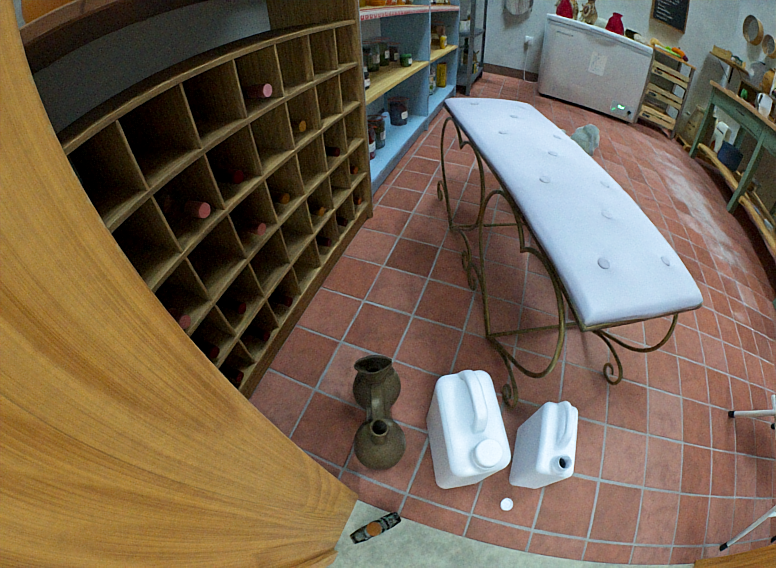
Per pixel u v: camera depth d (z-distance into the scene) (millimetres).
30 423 53
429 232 1251
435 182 1479
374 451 648
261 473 204
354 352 941
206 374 133
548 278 1081
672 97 1893
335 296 1073
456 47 1989
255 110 570
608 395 789
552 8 2127
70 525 62
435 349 932
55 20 134
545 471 526
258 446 193
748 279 1016
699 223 1307
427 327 981
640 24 1735
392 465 673
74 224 61
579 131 1381
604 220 541
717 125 1734
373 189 1408
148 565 101
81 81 375
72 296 66
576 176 640
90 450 75
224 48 557
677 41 1600
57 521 57
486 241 1207
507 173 687
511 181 668
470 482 628
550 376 850
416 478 711
